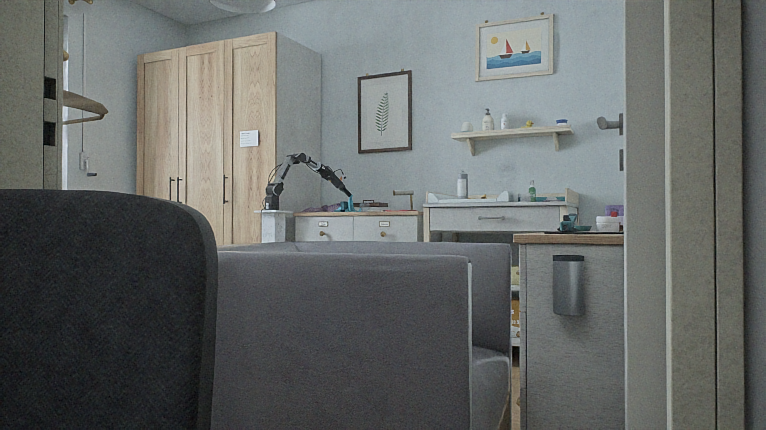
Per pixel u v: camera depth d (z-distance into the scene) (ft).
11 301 1.740
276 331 3.376
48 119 2.971
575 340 4.980
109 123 13.727
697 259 1.385
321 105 14.154
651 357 1.864
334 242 5.605
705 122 1.381
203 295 1.629
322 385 3.277
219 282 3.515
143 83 14.016
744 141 1.375
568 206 10.118
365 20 13.667
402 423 3.134
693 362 1.385
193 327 1.599
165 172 13.709
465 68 12.607
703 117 1.383
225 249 4.482
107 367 1.632
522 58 12.046
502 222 10.250
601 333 4.892
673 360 1.404
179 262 1.637
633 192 1.891
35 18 2.859
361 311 3.217
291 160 11.540
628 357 1.891
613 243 4.825
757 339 1.358
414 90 13.112
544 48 11.858
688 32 1.399
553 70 11.811
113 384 1.616
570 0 11.686
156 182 13.828
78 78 12.982
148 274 1.652
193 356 1.586
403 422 3.132
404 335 3.140
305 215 12.383
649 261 1.870
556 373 5.044
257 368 3.409
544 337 5.091
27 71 2.821
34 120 2.852
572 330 4.992
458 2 12.694
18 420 1.664
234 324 3.467
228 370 3.471
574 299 4.741
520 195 10.247
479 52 12.441
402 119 13.190
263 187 12.492
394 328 3.157
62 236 1.752
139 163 14.039
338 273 3.276
